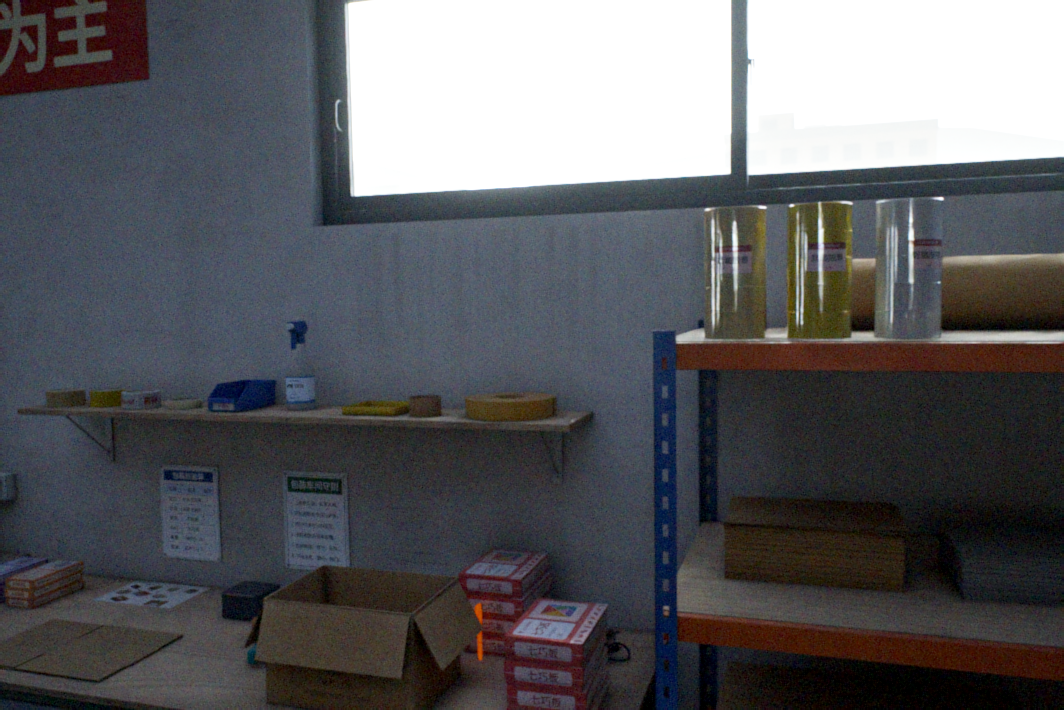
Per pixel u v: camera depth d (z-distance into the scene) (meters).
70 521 2.905
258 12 2.551
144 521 2.811
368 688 1.849
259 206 2.596
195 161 2.654
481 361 2.414
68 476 2.894
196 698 1.965
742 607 1.614
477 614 2.136
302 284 2.570
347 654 1.821
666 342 1.551
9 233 2.898
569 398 2.344
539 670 1.757
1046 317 1.741
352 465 2.562
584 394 2.330
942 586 1.711
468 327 2.419
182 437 2.742
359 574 2.123
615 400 2.305
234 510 2.701
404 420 2.220
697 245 2.211
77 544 2.903
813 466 2.163
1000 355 1.392
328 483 2.586
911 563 1.859
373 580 2.112
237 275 2.637
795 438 2.171
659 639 1.593
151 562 2.814
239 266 2.633
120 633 2.342
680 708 2.310
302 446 2.610
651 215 2.241
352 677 1.859
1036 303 1.730
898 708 1.865
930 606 1.603
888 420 2.102
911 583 1.731
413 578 2.078
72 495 2.895
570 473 2.358
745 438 2.209
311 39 2.536
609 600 2.349
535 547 2.404
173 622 2.437
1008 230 1.994
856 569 1.704
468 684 2.012
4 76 2.853
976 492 2.054
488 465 2.430
